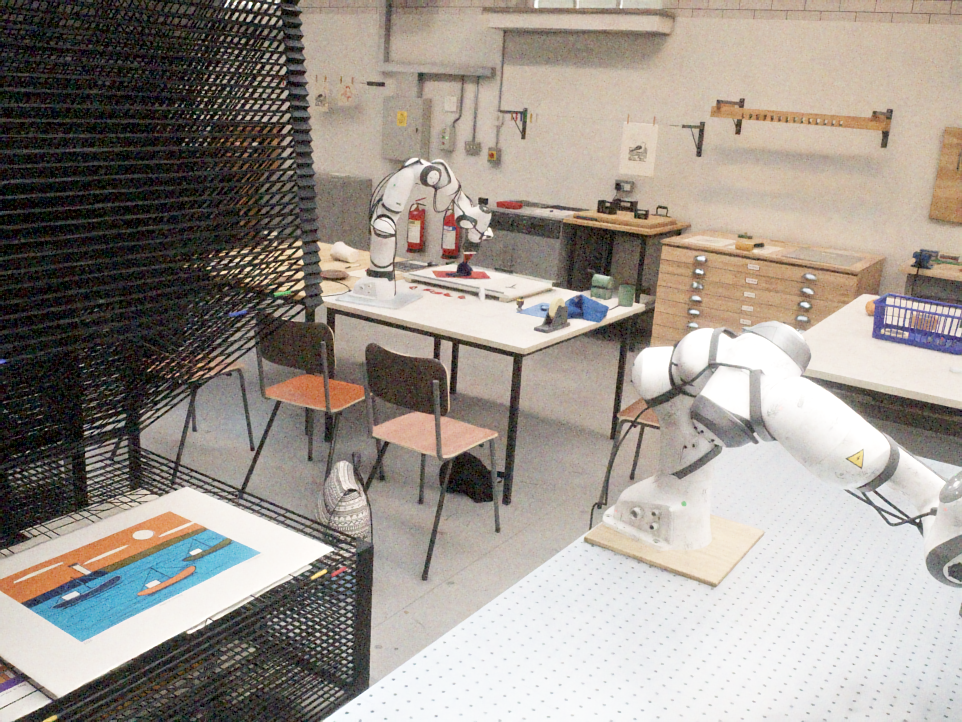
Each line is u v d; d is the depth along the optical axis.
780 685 1.381
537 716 1.277
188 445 4.360
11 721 1.595
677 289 6.162
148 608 1.942
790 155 6.403
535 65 7.402
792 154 6.394
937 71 5.770
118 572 2.074
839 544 1.861
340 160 8.784
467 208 4.548
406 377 3.259
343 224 8.398
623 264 7.306
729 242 6.252
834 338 3.523
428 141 8.133
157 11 1.871
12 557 2.100
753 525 1.925
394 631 2.969
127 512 2.364
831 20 6.071
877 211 6.147
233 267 1.992
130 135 1.749
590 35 7.080
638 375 1.734
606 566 1.713
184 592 2.014
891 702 1.353
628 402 5.454
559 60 7.272
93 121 1.681
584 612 1.551
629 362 6.313
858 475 1.291
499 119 7.659
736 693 1.355
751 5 6.348
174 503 2.436
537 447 4.646
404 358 3.231
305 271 2.169
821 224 6.375
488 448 4.589
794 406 1.293
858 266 5.616
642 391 1.742
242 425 4.665
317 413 4.913
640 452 4.673
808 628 1.543
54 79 1.873
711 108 6.200
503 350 3.807
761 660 1.443
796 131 6.347
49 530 2.293
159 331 2.027
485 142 7.816
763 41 6.352
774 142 6.448
